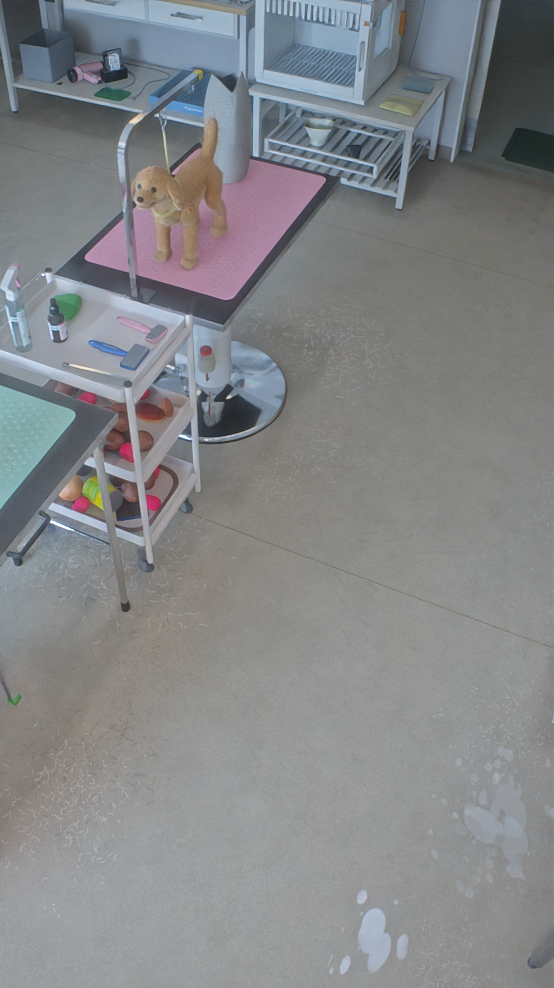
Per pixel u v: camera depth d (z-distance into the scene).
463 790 2.229
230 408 3.091
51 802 2.170
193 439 2.573
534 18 6.029
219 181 2.466
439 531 2.808
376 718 2.362
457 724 2.356
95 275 2.469
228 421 3.060
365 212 4.088
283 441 3.054
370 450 3.040
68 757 2.254
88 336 2.254
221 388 3.118
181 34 4.575
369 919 2.005
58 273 2.471
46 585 2.616
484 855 2.115
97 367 2.173
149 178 2.194
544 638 2.548
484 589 2.661
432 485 2.940
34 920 1.973
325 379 3.279
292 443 3.049
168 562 2.690
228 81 2.675
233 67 4.593
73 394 2.488
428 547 2.763
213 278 2.471
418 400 3.220
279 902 2.027
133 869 2.066
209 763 2.259
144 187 2.198
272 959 1.938
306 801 2.199
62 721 2.322
